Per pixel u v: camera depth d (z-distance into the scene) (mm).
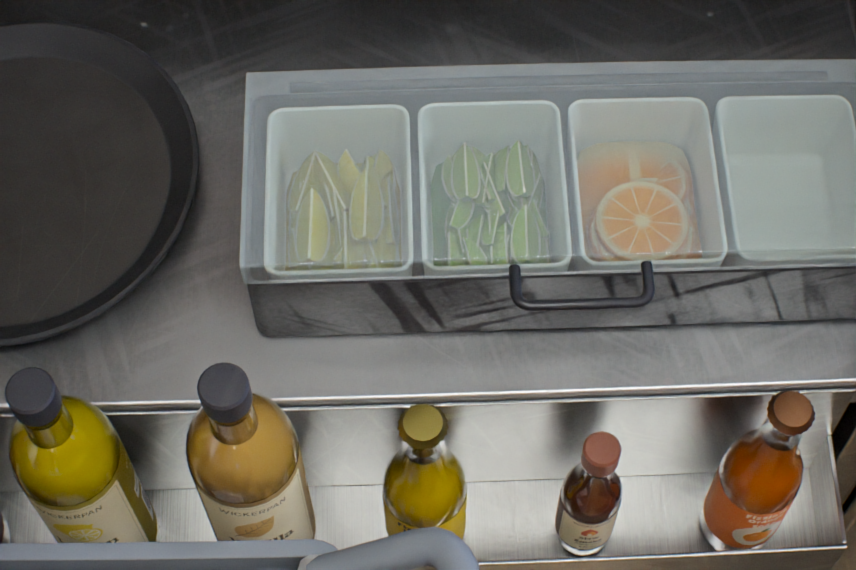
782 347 1158
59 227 1203
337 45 1289
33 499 1073
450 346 1159
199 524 1263
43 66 1276
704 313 1147
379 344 1160
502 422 1174
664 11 1305
